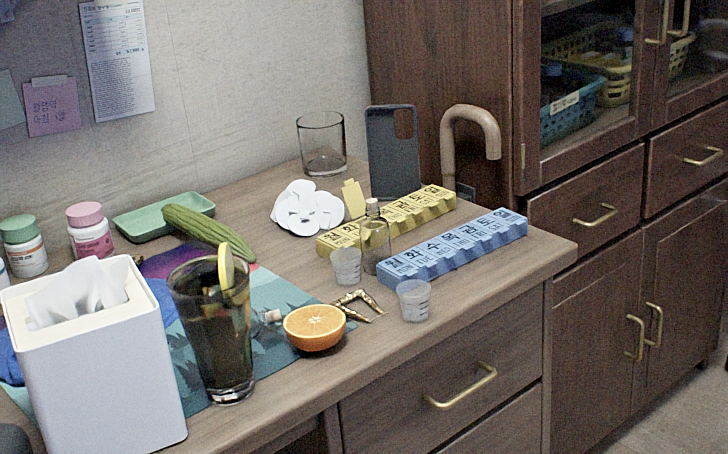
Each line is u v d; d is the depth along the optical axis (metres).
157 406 0.841
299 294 1.106
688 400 1.987
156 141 1.340
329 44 1.498
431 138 1.485
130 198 1.340
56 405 0.790
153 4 1.268
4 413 0.938
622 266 1.634
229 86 1.394
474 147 1.410
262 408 0.909
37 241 1.199
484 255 1.158
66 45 1.204
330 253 1.171
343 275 1.142
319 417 1.001
